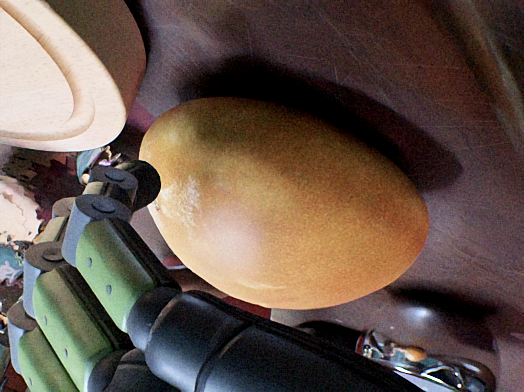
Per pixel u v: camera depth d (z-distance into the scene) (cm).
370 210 29.3
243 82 30.9
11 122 37.1
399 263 31.2
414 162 31.8
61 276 23.1
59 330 22.0
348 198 28.9
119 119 31.6
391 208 29.6
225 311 18.7
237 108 29.5
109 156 41.4
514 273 39.1
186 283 49.0
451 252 39.6
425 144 30.1
